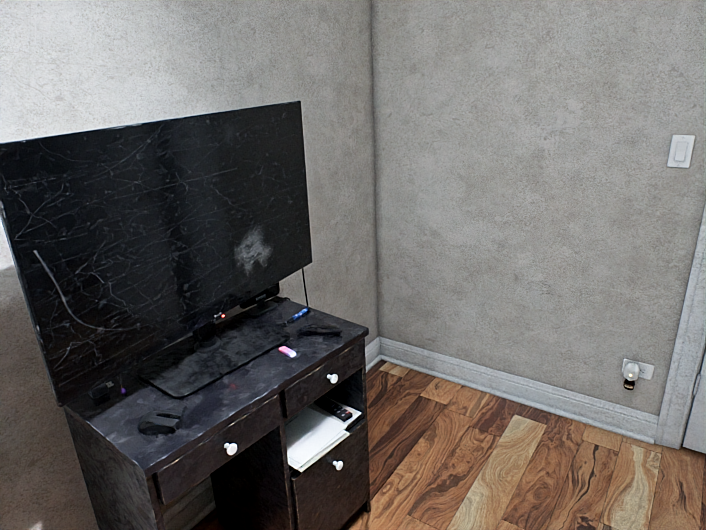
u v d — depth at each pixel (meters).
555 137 2.081
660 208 1.956
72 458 1.510
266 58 1.863
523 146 2.162
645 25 1.799
